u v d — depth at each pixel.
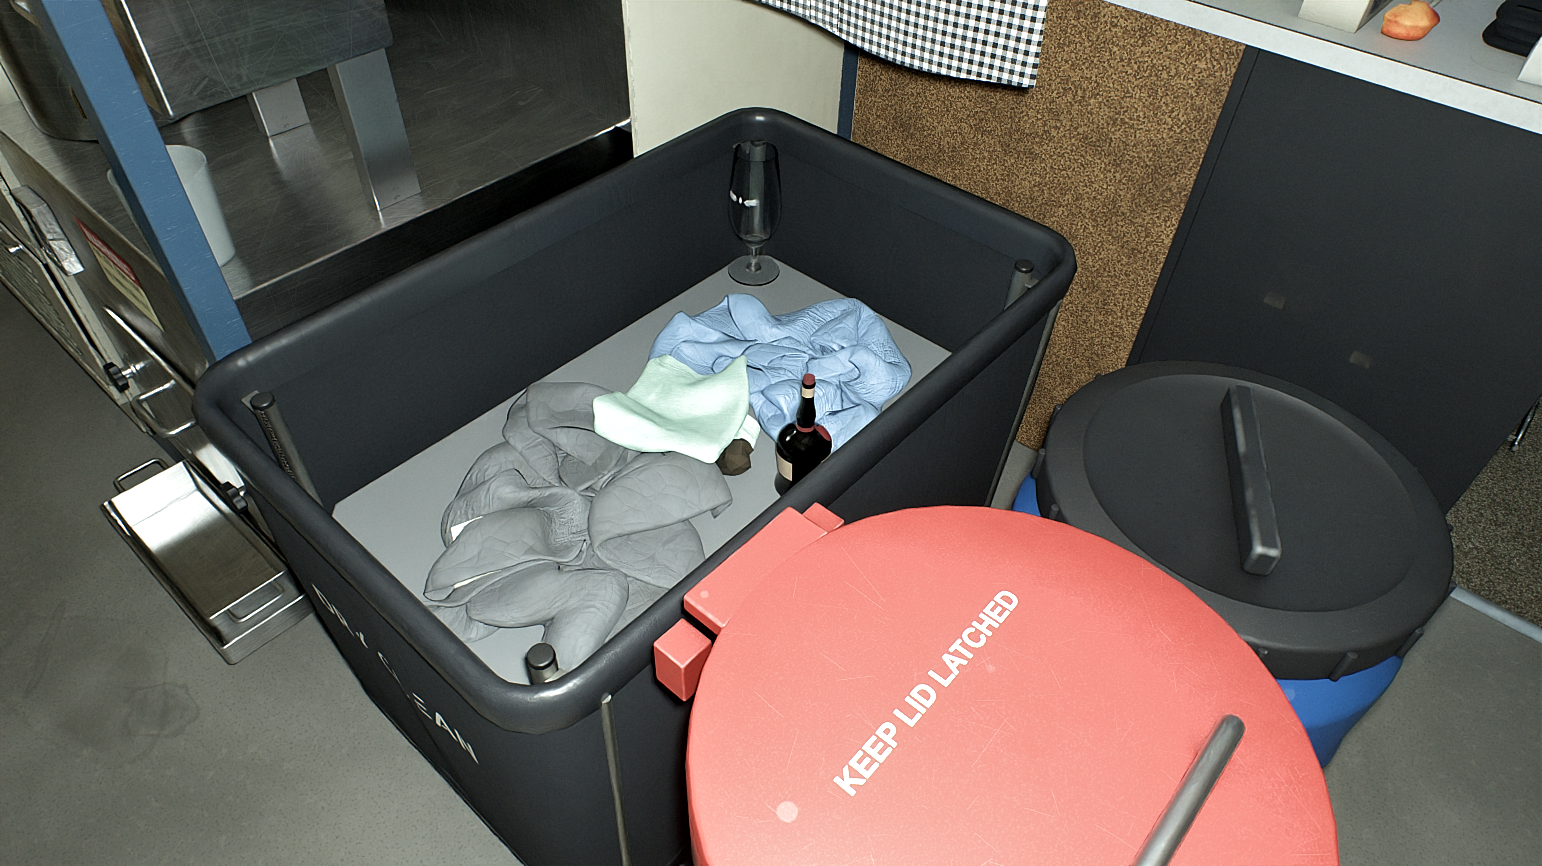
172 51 0.893
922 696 0.578
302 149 1.248
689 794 0.543
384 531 1.064
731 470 1.114
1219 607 0.727
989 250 1.236
